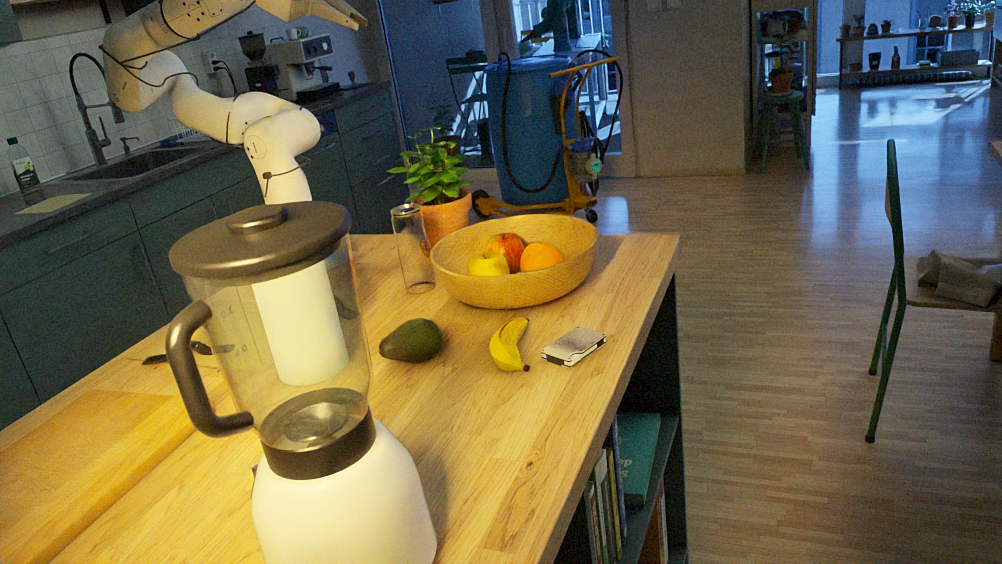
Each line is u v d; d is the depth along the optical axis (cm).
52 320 244.3
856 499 196.8
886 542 181.7
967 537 179.0
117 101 146.3
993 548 174.6
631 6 452.4
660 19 449.4
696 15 440.9
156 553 80.6
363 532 64.4
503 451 89.0
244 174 327.0
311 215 61.3
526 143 417.2
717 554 186.7
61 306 247.2
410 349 109.0
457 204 147.2
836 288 309.7
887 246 340.5
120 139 321.8
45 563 80.8
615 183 491.1
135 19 138.2
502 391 101.5
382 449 67.6
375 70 531.0
